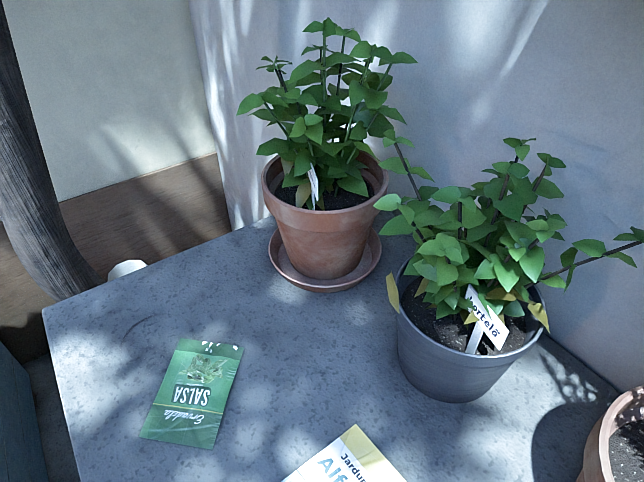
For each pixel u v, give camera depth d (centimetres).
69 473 118.3
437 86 52.3
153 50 114.7
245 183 129.5
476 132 50.0
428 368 41.3
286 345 50.9
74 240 130.9
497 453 41.2
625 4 32.5
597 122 37.9
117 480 39.5
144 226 142.4
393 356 49.6
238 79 103.8
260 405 45.3
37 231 65.6
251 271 60.0
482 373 39.0
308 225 48.4
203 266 60.7
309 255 53.9
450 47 48.4
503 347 40.3
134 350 50.4
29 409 120.5
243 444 42.2
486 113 47.8
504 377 47.4
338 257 54.1
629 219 38.7
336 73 48.6
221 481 39.6
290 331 52.4
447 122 53.2
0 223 115.7
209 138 139.3
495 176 50.1
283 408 45.0
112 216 133.8
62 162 117.4
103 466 40.5
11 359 124.3
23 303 132.6
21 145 57.9
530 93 42.4
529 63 41.2
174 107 126.9
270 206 50.5
